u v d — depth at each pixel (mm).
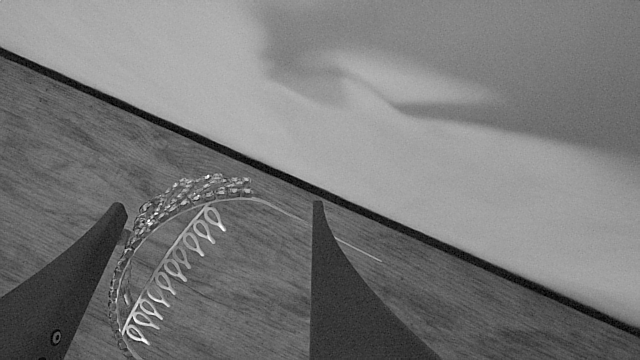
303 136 293
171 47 228
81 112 511
